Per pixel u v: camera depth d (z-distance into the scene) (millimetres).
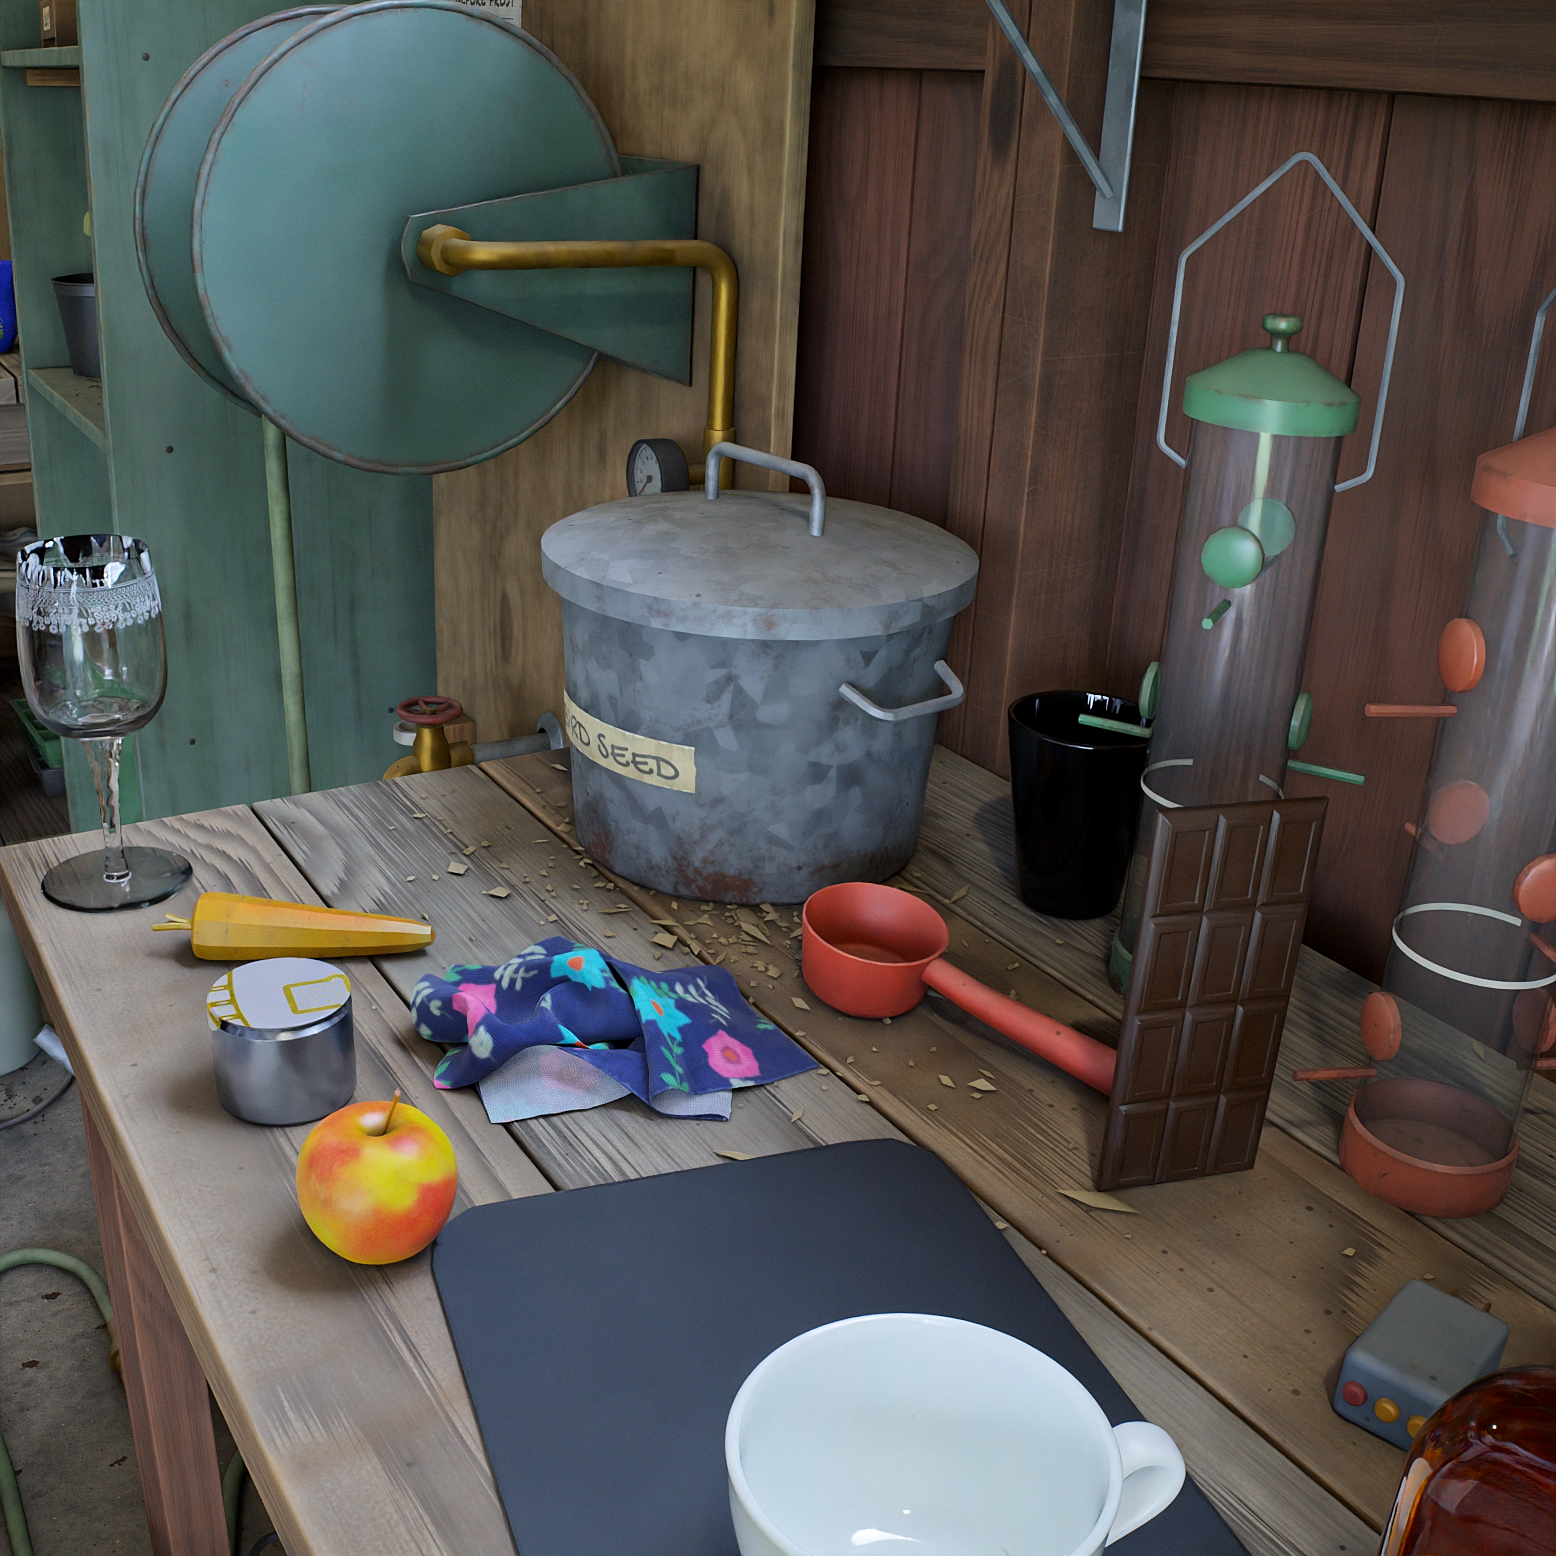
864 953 849
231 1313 591
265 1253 623
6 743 2714
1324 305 928
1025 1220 666
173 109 1219
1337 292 919
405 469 1238
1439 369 872
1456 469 874
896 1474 509
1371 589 935
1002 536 1065
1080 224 988
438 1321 595
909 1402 509
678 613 831
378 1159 596
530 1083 731
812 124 1313
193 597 1750
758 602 825
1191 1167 685
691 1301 609
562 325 1241
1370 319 903
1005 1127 727
